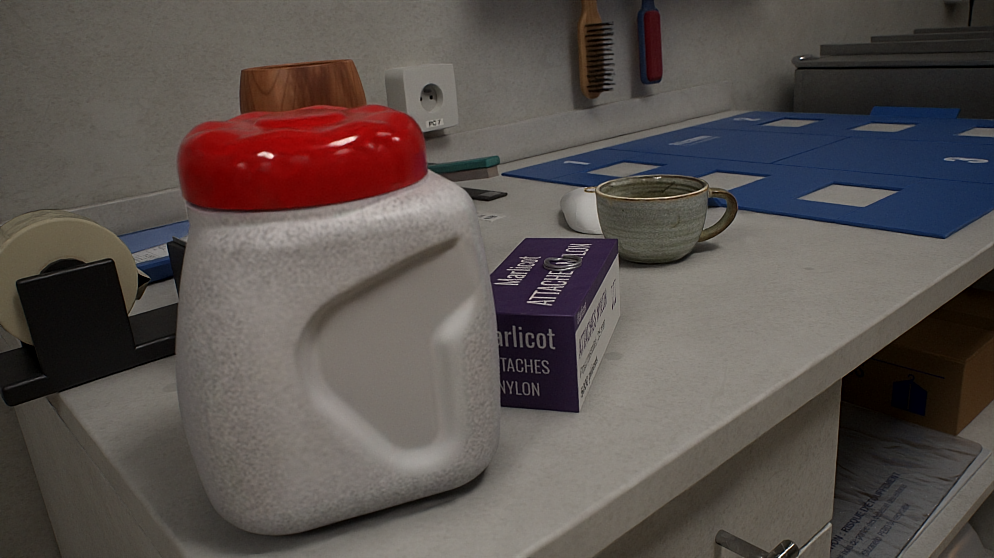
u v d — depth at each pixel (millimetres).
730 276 633
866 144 1101
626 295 610
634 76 1399
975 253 640
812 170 968
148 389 513
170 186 898
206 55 897
